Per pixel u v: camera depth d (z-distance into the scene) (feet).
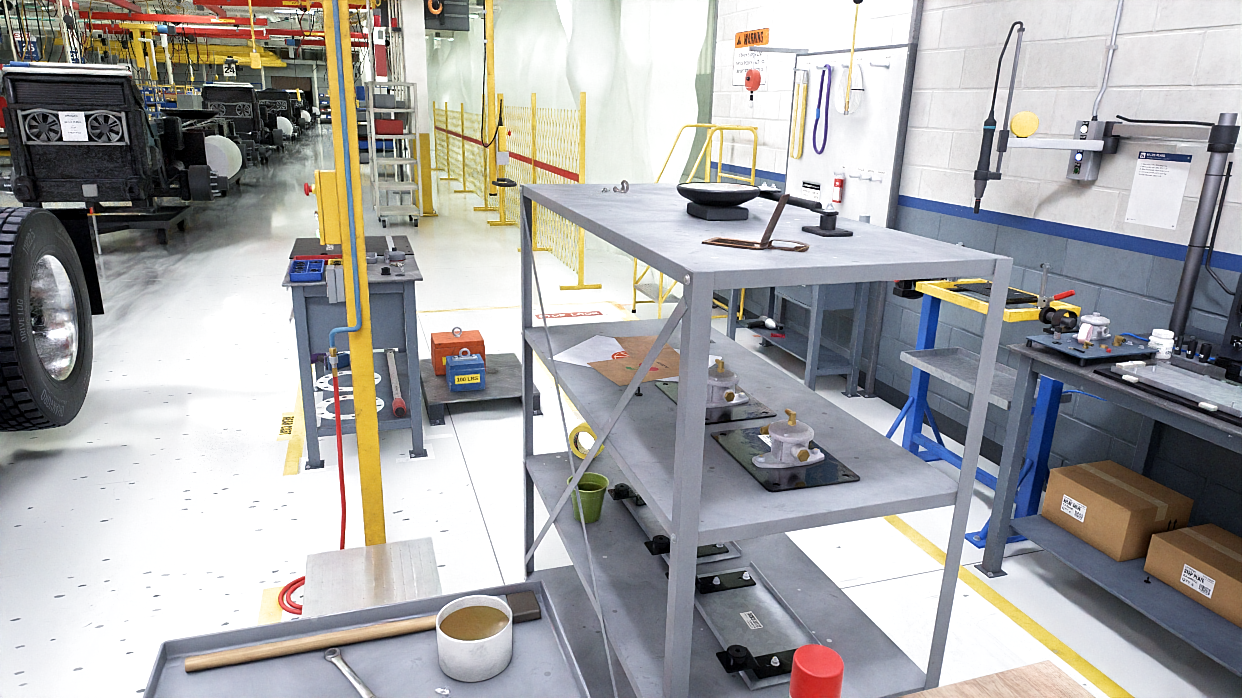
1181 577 8.419
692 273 3.839
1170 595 8.387
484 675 3.862
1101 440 11.054
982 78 12.665
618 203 6.393
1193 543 8.538
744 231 5.127
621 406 5.045
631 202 6.480
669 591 4.459
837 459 5.236
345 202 7.835
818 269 4.066
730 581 6.301
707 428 5.683
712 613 5.929
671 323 4.124
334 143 7.649
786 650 5.546
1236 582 7.882
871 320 15.875
